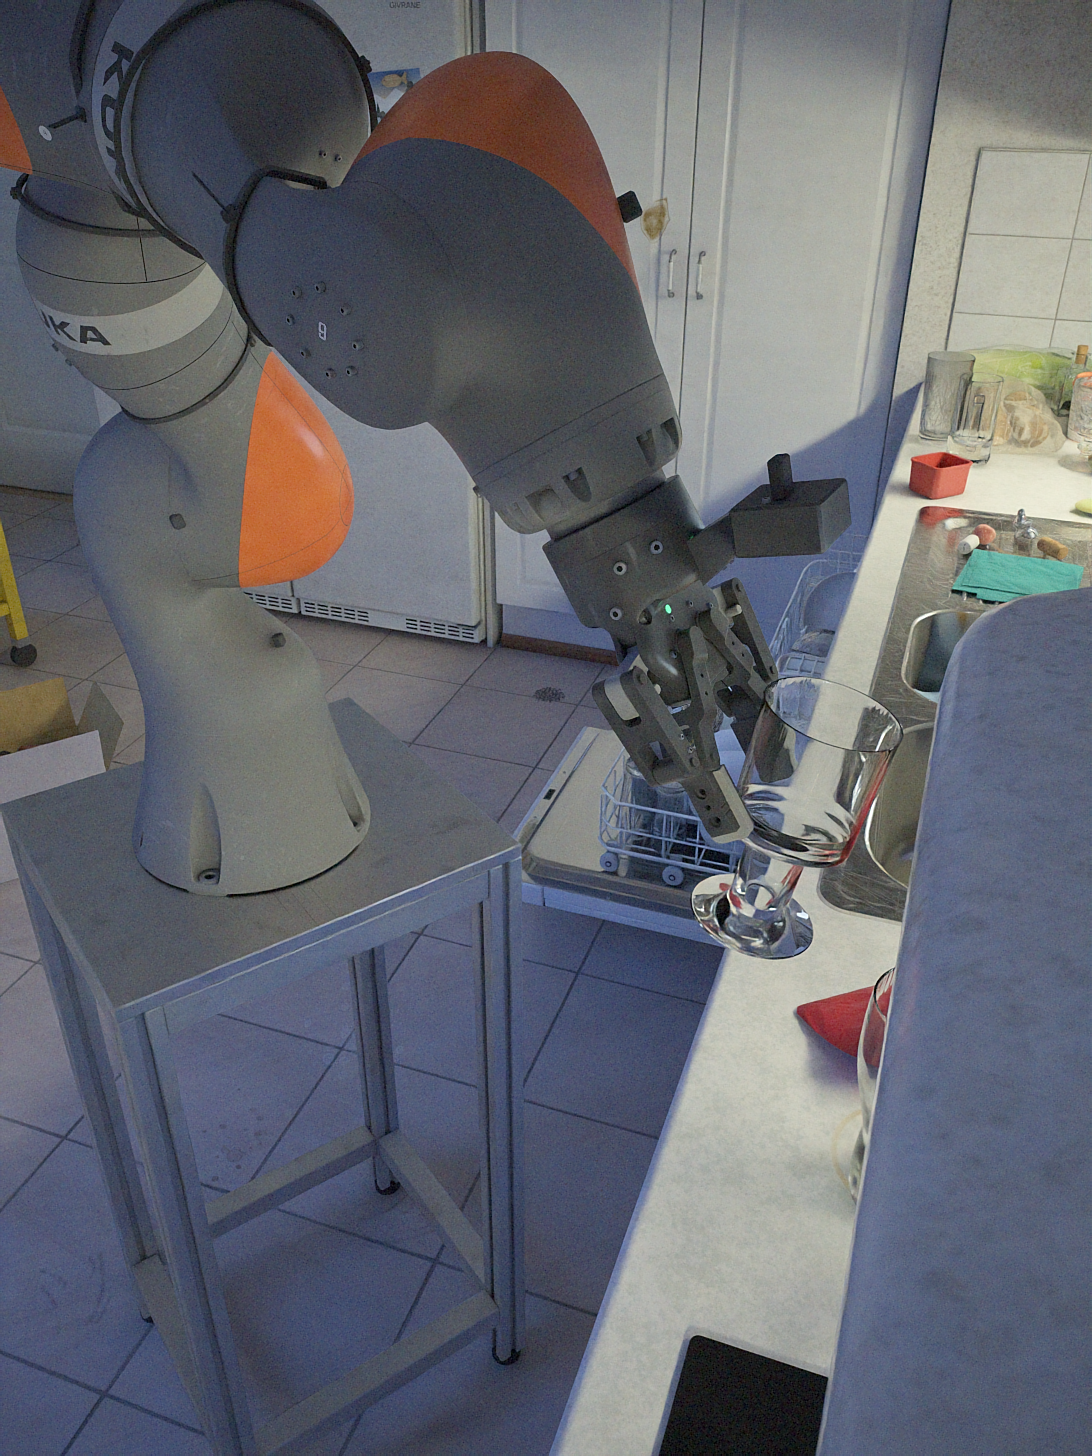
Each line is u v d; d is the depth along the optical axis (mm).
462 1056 2152
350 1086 2091
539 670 3429
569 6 2639
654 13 2589
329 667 3444
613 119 2719
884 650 1531
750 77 2585
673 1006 2261
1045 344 2576
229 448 943
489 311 500
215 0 564
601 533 552
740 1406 696
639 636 562
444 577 3397
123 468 993
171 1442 1568
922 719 1382
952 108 2434
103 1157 1525
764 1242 794
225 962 1070
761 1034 957
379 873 1181
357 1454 1555
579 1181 1921
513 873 1235
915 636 1608
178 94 560
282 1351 1676
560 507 547
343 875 1178
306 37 579
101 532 1022
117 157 597
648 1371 718
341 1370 1652
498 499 562
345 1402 1472
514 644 3537
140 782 1322
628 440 534
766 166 2657
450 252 487
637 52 2636
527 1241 1826
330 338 508
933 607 1645
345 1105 2055
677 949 2400
